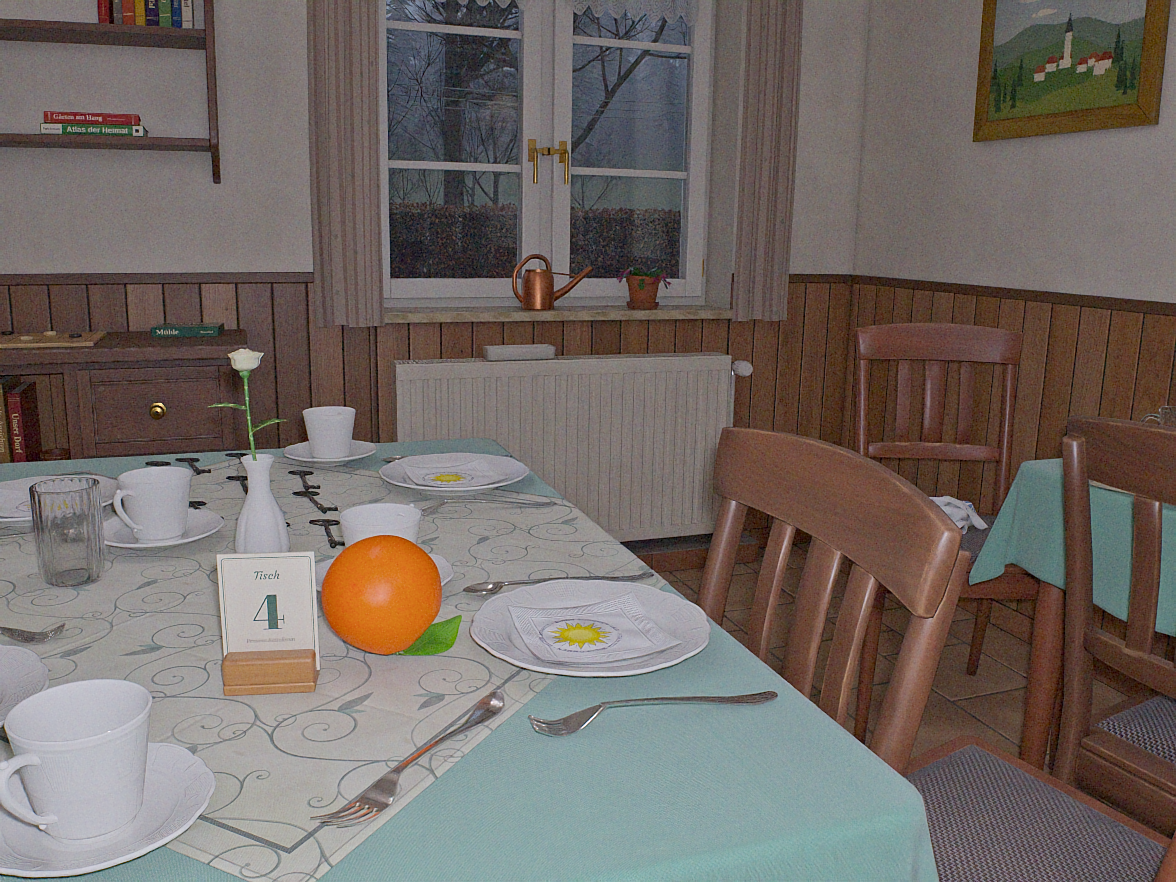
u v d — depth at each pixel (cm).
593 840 58.2
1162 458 107.8
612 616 90.2
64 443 266.1
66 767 52.5
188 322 272.2
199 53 259.5
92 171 256.7
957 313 291.7
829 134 328.0
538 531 118.2
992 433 280.4
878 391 330.9
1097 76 235.6
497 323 302.3
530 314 301.8
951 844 102.4
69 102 251.4
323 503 128.3
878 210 326.0
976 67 278.0
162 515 107.1
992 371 279.2
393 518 99.5
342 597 76.8
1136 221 230.3
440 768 65.5
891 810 61.6
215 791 62.0
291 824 58.8
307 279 280.6
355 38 265.1
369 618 76.5
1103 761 126.0
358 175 272.8
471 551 110.3
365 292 280.4
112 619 88.8
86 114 237.0
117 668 78.9
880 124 322.0
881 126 321.6
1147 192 226.8
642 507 317.9
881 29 318.1
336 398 290.5
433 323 295.7
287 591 75.9
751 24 302.4
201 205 267.6
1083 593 124.1
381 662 81.5
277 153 271.5
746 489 104.8
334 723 71.2
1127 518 139.6
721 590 109.8
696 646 81.1
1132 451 111.6
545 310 307.5
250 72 264.8
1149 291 228.2
